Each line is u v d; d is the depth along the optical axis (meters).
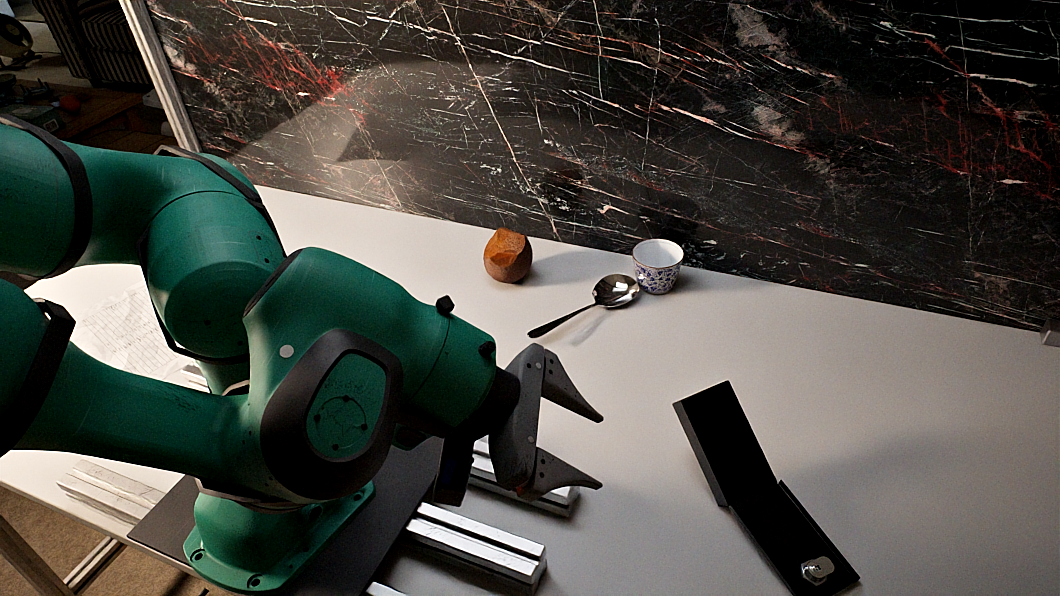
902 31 0.848
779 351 1.009
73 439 0.460
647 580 0.749
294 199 1.463
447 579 0.766
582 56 1.037
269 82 1.327
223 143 1.488
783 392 0.947
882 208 0.989
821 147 0.972
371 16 1.145
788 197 1.037
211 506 0.721
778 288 1.122
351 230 1.350
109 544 1.511
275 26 1.240
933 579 0.728
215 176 0.627
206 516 0.721
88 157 0.540
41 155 0.512
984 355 0.975
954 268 0.998
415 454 0.848
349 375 0.462
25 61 4.957
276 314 0.472
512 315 1.115
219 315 0.527
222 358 0.570
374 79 1.220
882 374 0.960
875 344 1.007
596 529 0.802
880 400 0.924
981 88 0.850
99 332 1.153
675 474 0.854
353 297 0.492
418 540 0.776
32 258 0.517
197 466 0.517
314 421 0.442
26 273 0.535
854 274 1.068
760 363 0.993
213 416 0.529
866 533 0.775
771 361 0.994
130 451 0.488
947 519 0.781
